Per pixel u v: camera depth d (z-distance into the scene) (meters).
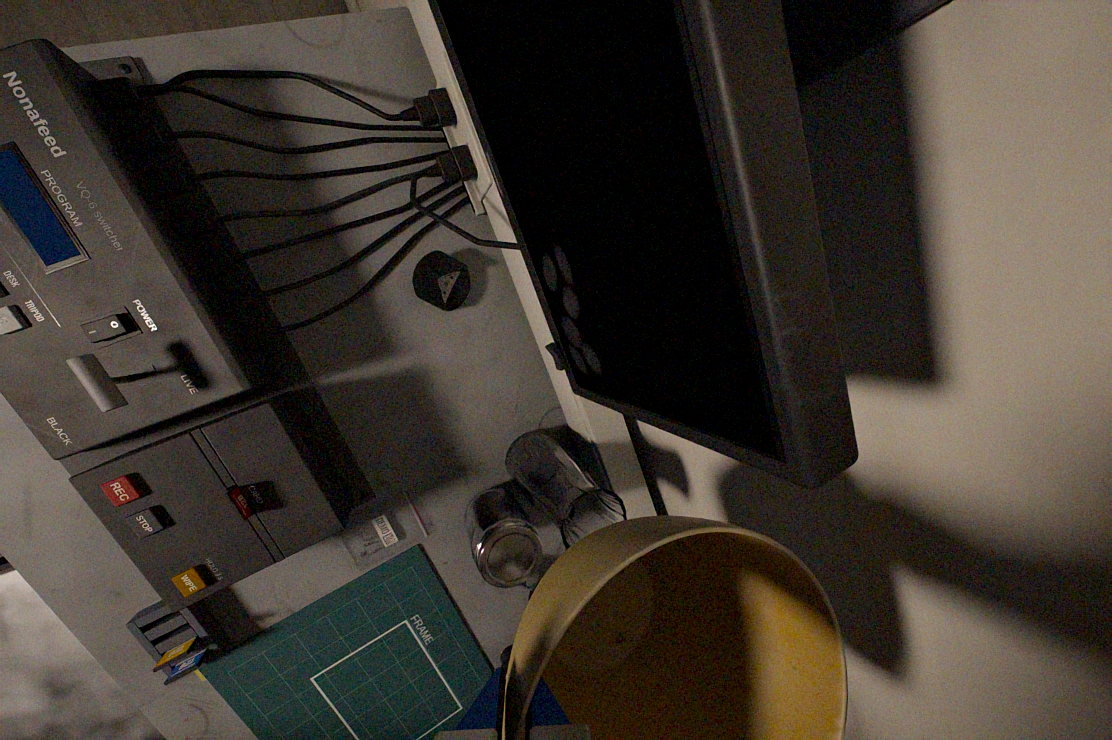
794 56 0.180
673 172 0.118
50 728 0.467
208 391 0.357
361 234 0.447
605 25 0.118
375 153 0.442
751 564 0.242
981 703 0.241
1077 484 0.161
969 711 0.251
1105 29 0.114
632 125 0.125
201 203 0.389
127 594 0.409
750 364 0.123
